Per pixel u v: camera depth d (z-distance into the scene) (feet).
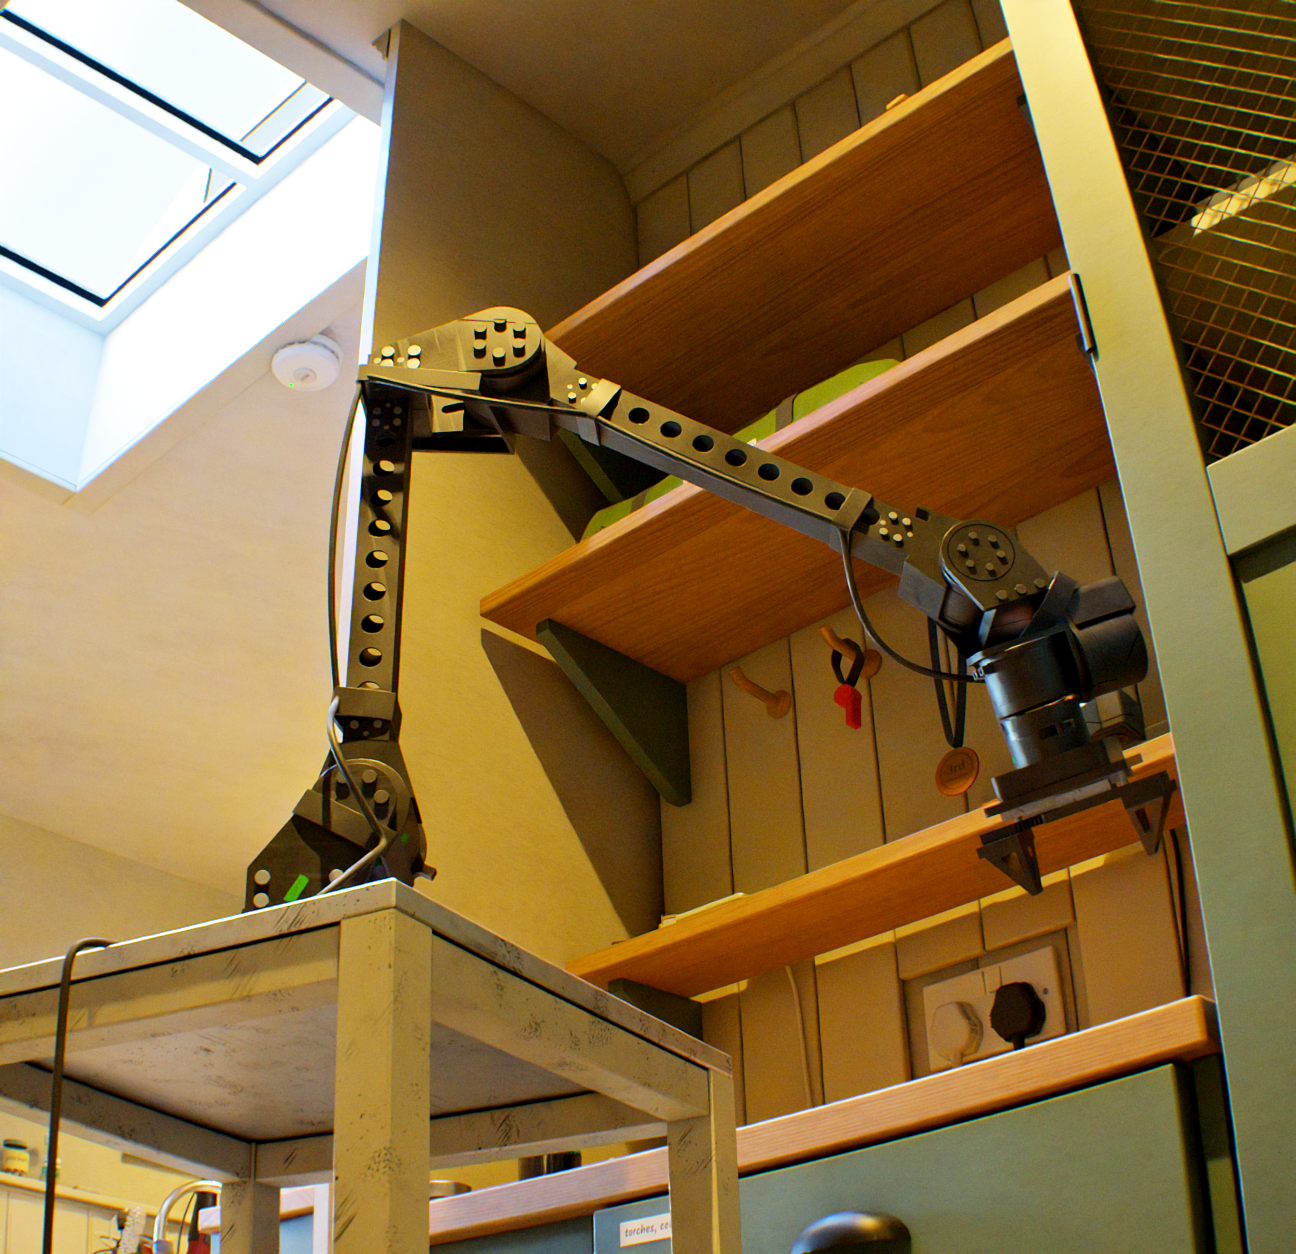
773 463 4.238
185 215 13.313
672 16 7.324
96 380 10.561
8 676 12.103
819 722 6.020
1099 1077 3.235
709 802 6.253
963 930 5.275
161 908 14.978
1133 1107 3.151
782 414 5.905
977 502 5.584
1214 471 3.543
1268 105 4.898
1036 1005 4.979
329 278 8.711
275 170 9.580
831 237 5.956
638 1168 3.965
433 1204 4.409
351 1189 2.582
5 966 13.554
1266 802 3.186
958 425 5.229
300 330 8.970
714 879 6.097
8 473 9.922
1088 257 4.006
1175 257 4.081
